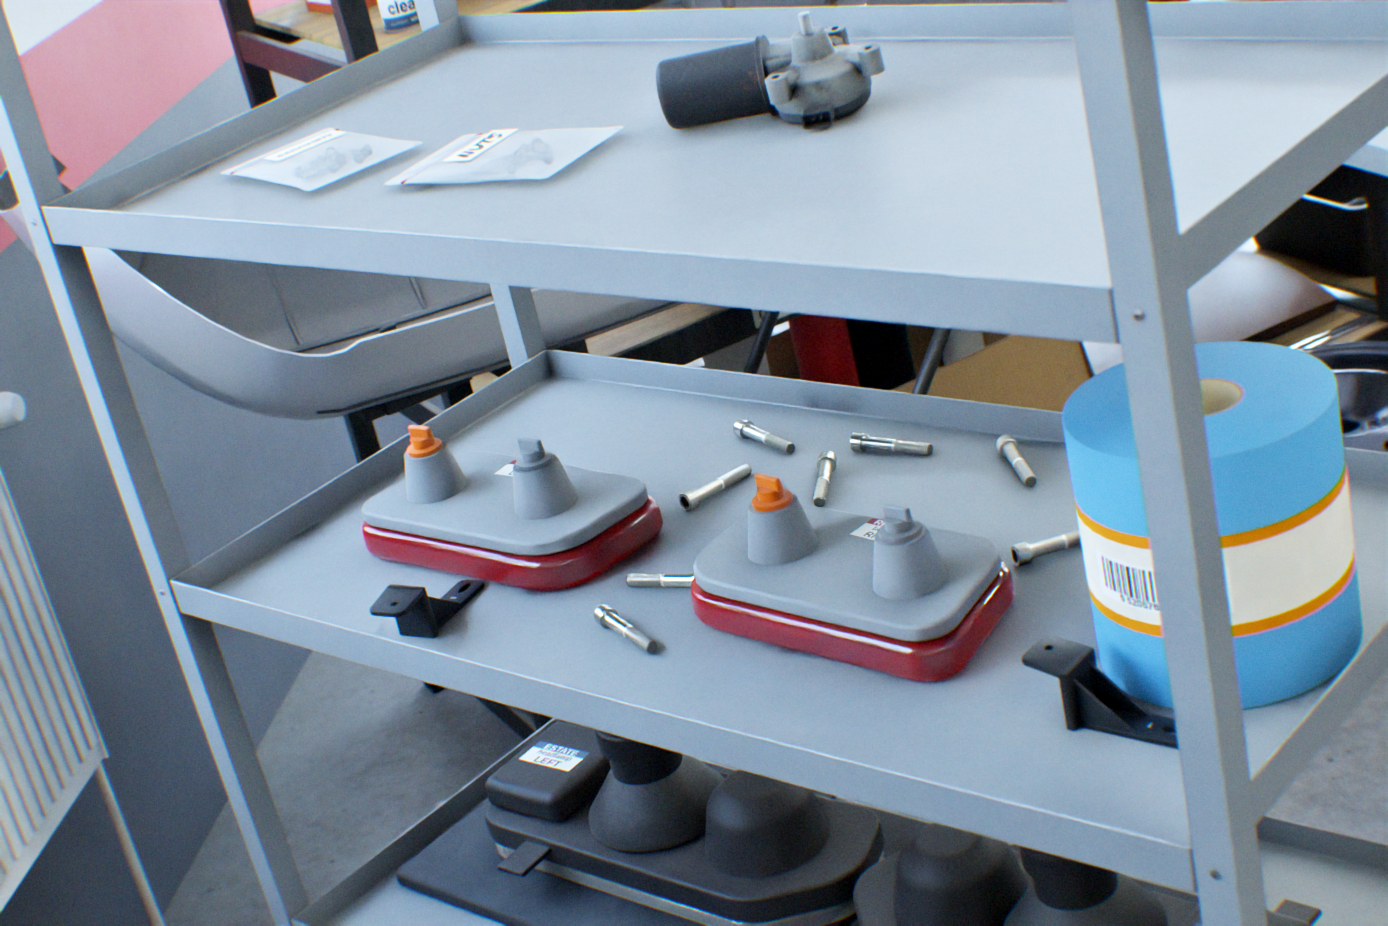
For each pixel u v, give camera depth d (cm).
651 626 186.9
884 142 166.4
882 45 192.2
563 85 204.2
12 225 266.3
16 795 290.4
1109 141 118.2
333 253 168.9
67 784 303.9
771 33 202.3
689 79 177.5
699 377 229.7
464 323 272.7
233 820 376.1
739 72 176.4
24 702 295.8
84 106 364.3
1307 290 429.4
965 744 159.9
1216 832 135.6
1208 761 133.4
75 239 193.3
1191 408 124.7
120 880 341.5
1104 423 156.2
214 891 356.9
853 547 180.8
